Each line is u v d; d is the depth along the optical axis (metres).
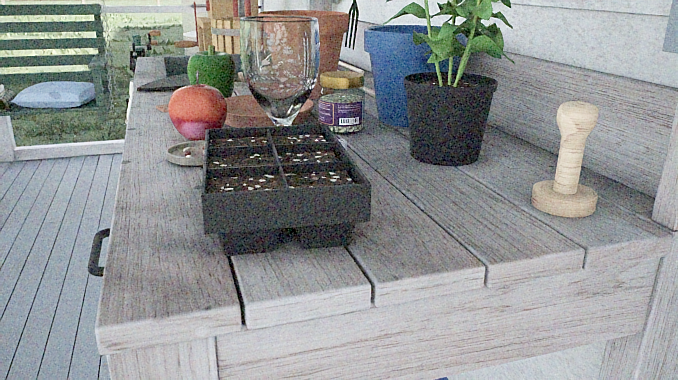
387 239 0.465
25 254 2.236
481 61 0.835
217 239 0.460
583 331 0.501
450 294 0.423
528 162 0.671
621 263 0.471
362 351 0.428
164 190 0.564
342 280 0.401
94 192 2.888
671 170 0.481
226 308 0.367
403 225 0.491
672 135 0.476
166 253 0.436
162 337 0.358
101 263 2.176
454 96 0.610
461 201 0.546
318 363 0.418
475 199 0.552
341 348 0.420
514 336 0.475
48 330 1.760
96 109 2.817
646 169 0.564
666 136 0.537
